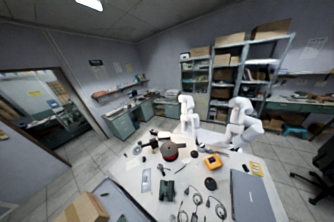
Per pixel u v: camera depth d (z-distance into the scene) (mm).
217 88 2045
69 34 1327
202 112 2288
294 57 1231
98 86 1904
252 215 407
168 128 2439
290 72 1262
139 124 2813
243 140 520
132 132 2314
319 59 1103
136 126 2491
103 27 1489
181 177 680
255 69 1586
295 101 1261
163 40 2193
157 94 2981
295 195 838
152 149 990
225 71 1762
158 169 763
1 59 857
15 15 842
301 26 1048
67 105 3399
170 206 520
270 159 1244
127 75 2558
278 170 1090
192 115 847
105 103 2110
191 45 1949
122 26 1595
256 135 445
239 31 1422
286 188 908
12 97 2219
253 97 1525
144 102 2585
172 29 1948
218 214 450
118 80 2329
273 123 1596
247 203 452
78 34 1418
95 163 1640
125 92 2598
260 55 1443
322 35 992
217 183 598
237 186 537
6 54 879
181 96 1007
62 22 1125
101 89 1974
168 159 845
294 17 1042
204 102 2113
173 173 718
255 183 529
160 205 531
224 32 1536
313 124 1491
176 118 2669
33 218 928
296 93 1355
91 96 1807
